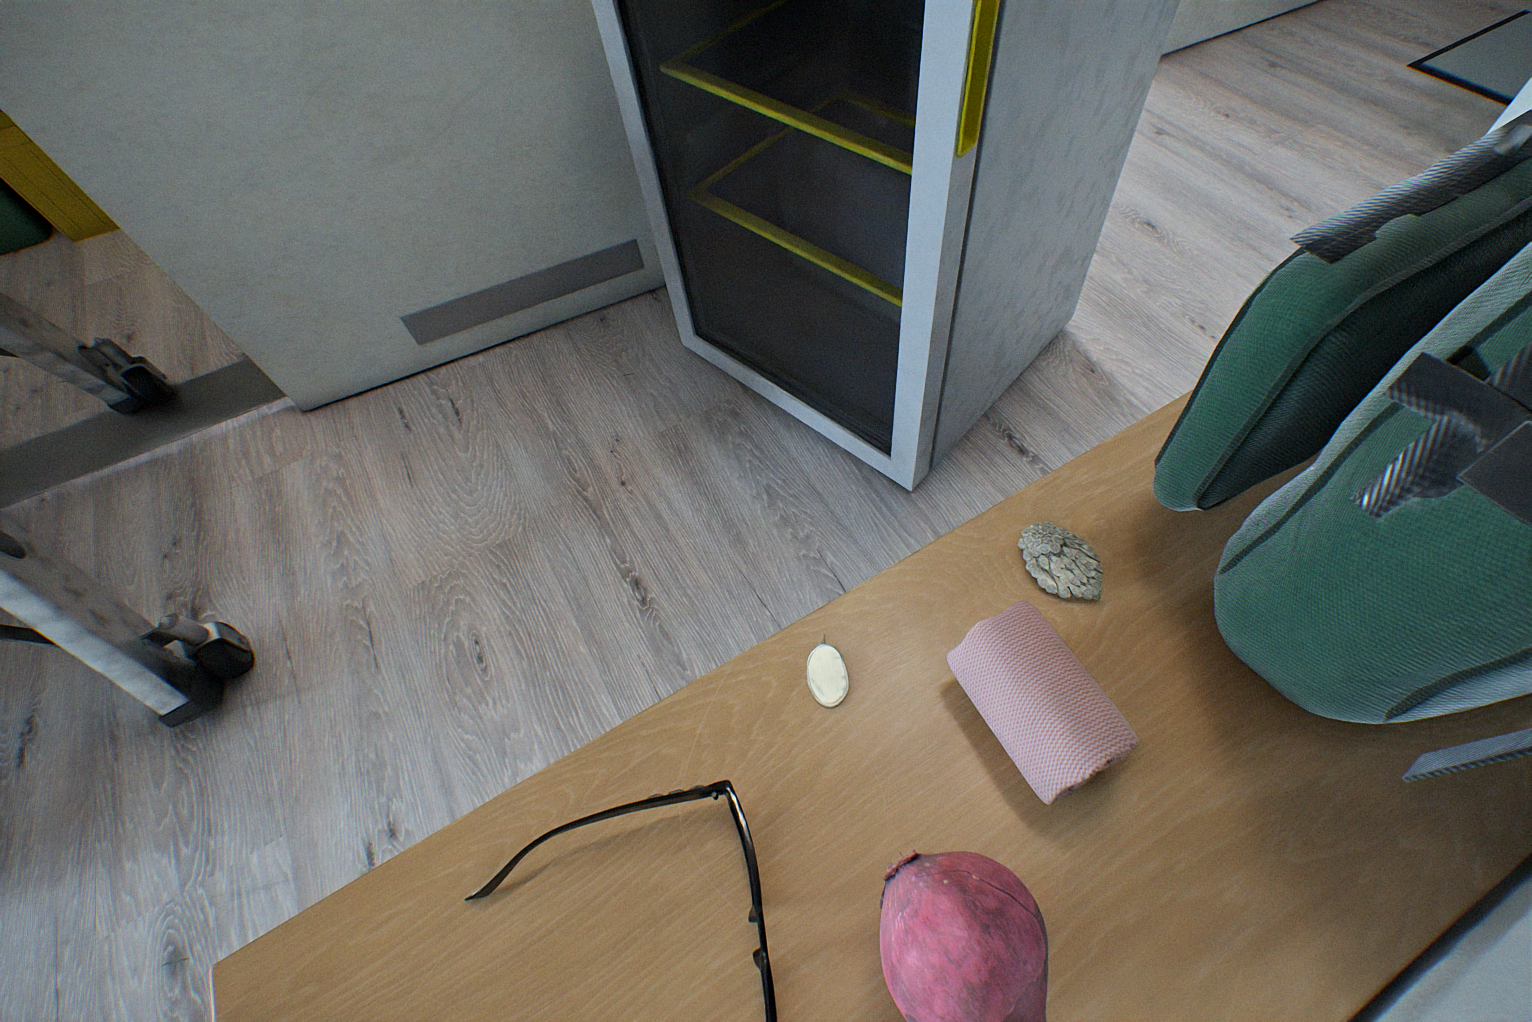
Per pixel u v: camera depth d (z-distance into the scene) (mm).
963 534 462
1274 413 344
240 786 863
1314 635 317
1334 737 380
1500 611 253
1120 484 476
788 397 1084
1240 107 1537
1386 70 1576
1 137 1359
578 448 1123
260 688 932
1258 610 339
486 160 1022
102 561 1059
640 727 405
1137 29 759
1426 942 330
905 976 284
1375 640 296
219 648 890
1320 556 297
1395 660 298
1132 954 333
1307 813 361
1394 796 363
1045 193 808
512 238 1124
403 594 996
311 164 936
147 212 902
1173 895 345
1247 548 351
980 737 391
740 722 403
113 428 1205
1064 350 1176
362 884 369
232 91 850
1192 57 1664
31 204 1443
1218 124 1508
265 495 1110
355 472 1124
